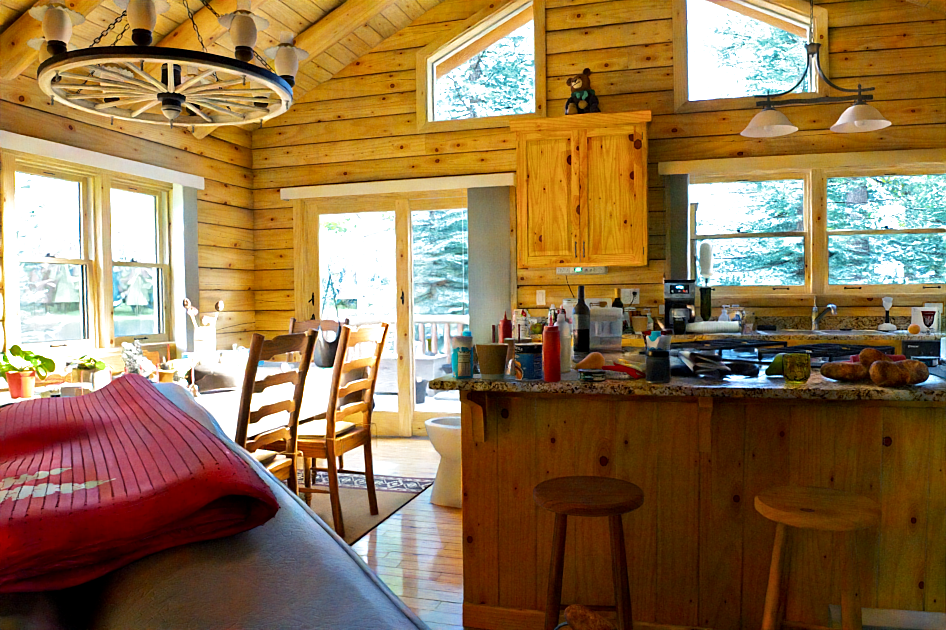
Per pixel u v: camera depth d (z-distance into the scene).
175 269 5.095
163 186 5.045
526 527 2.390
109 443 0.784
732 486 2.191
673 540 2.250
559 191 5.037
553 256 5.067
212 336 3.675
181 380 3.545
